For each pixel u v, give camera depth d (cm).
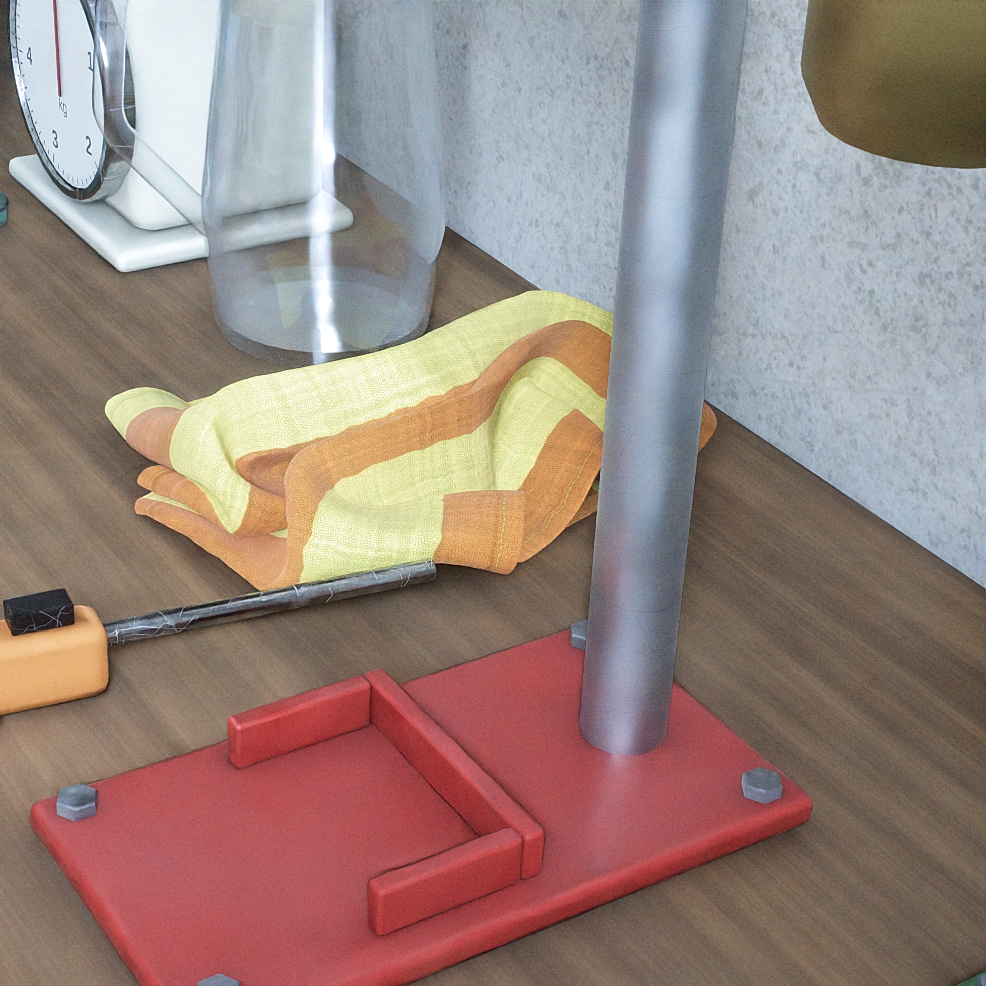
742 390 96.2
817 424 92.2
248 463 83.9
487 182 110.8
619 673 68.9
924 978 63.5
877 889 66.9
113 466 88.0
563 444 86.9
